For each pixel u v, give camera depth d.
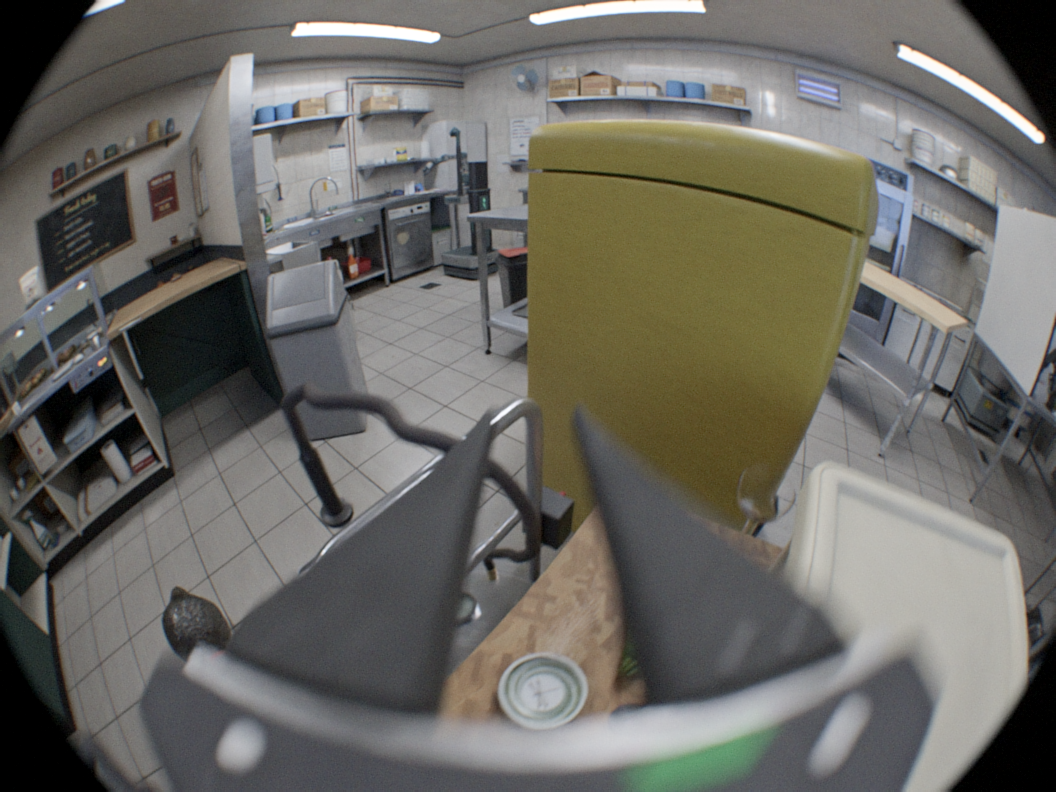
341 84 2.806
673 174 0.607
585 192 0.790
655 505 0.080
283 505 1.419
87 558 0.816
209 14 0.750
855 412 1.896
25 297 0.468
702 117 2.810
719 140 0.507
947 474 1.288
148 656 0.620
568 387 1.094
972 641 0.094
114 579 0.818
